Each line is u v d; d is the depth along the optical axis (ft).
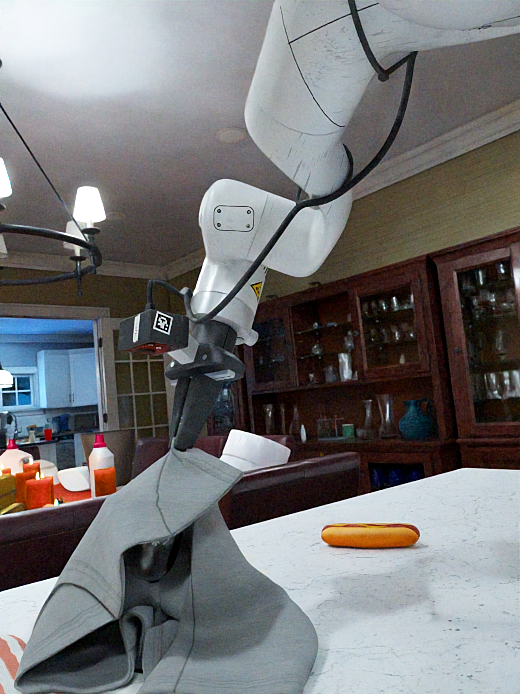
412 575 2.261
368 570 2.376
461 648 1.600
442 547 2.610
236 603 1.715
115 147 10.974
